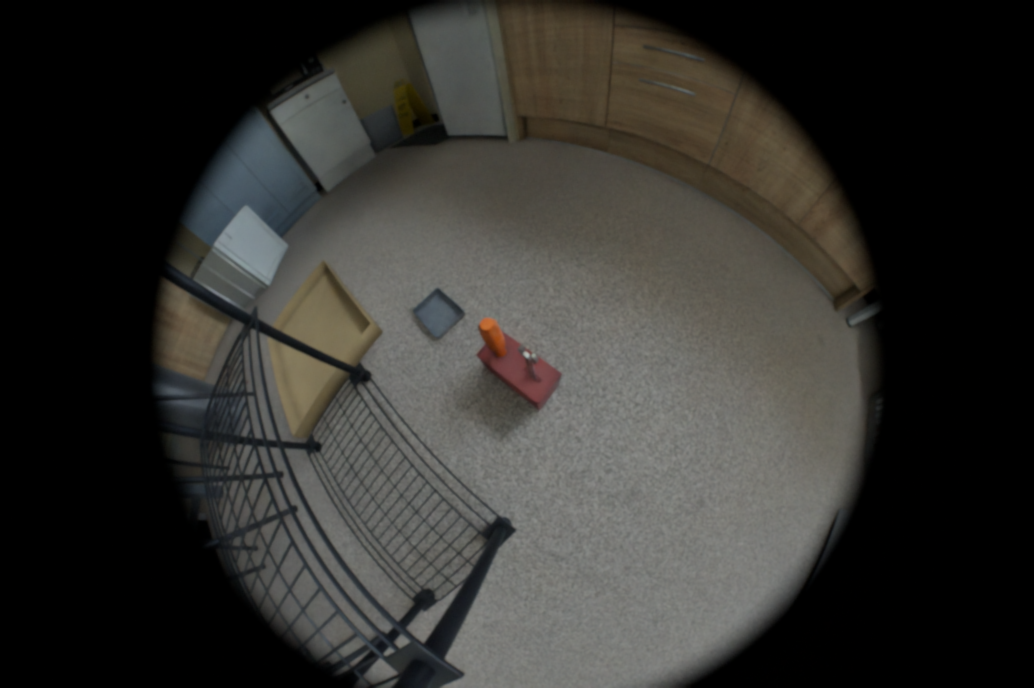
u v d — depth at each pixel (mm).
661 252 502
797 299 397
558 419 395
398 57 754
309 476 399
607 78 390
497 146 876
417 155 1018
